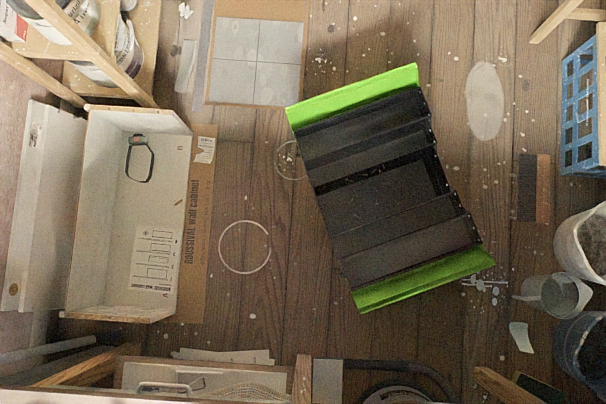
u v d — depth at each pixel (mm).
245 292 1826
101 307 1705
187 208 1854
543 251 1846
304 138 1732
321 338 1809
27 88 1596
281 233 1850
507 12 1945
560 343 1732
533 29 1938
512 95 1910
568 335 1687
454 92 1911
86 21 1390
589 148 1888
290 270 1835
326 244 1846
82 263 1620
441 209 1758
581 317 1701
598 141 1633
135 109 1602
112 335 1744
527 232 1853
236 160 1879
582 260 1626
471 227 1697
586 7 1949
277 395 1516
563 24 1941
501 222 1857
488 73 1919
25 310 1585
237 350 1804
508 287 1832
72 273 1557
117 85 1769
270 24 1932
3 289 1540
